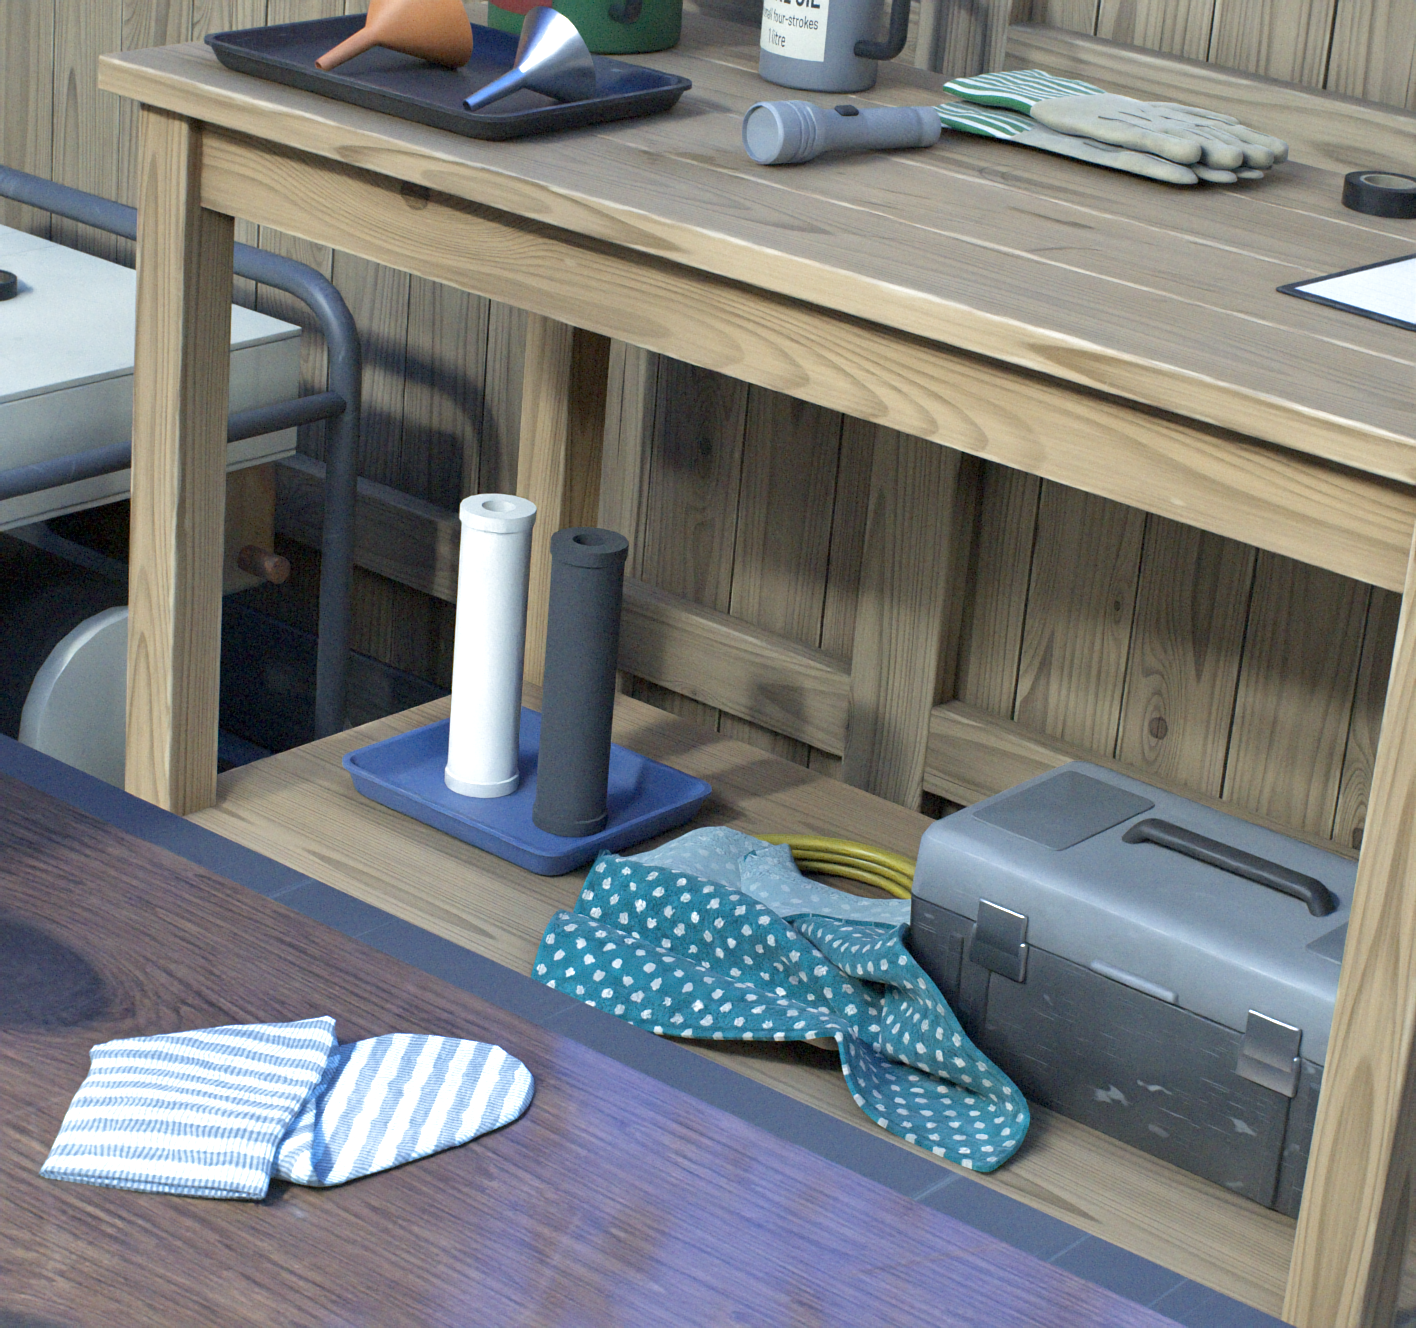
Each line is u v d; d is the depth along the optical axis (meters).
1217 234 2.357
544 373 3.040
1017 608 2.962
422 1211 1.142
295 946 1.313
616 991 2.546
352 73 2.592
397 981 1.294
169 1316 1.071
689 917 2.625
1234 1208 2.362
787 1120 1.225
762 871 2.712
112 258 3.624
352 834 2.810
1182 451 2.103
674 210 2.298
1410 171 2.583
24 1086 1.197
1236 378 2.037
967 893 2.465
